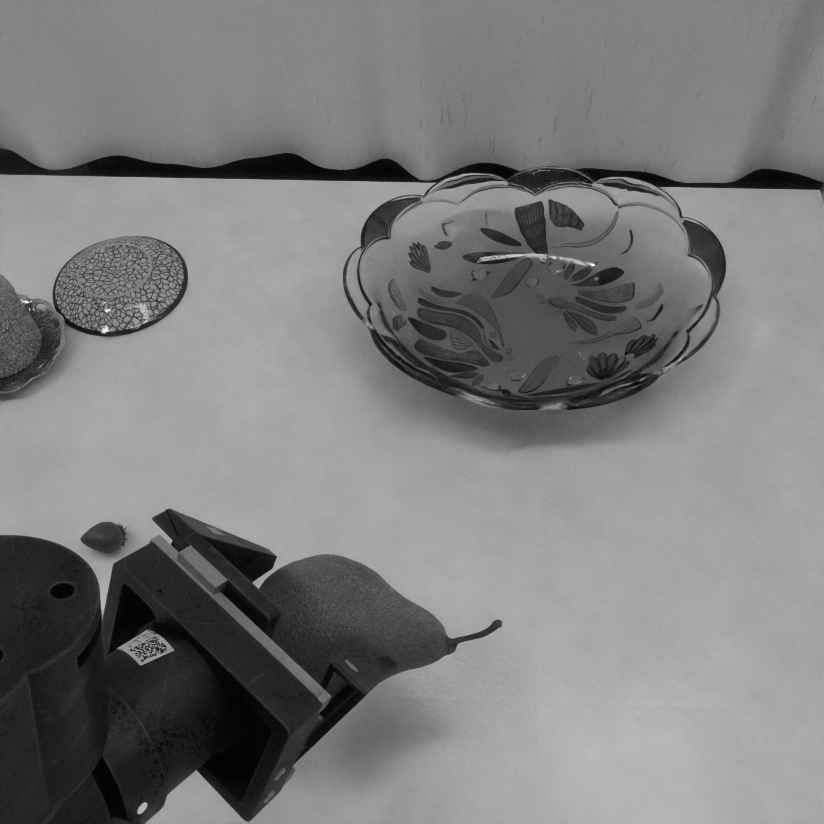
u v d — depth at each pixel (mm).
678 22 701
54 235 795
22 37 735
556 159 821
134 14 714
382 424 675
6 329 667
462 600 594
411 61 731
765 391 689
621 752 537
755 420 674
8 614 234
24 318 683
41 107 789
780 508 631
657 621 584
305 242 787
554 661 569
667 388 692
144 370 707
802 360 706
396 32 723
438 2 687
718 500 635
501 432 670
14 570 249
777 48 709
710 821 515
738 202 811
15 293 673
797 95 766
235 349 718
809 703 553
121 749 287
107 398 691
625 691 558
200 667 320
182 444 666
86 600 244
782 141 808
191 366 709
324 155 830
